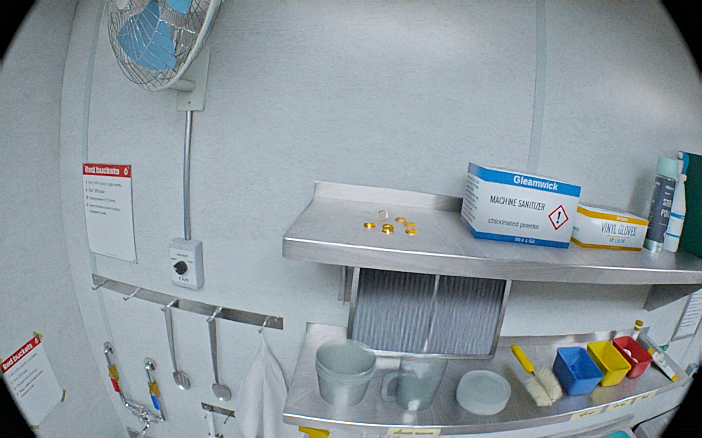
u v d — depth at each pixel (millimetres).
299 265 811
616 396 561
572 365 685
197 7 499
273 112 725
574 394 597
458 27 650
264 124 733
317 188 758
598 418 927
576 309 803
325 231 522
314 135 733
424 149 727
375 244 485
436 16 648
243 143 746
